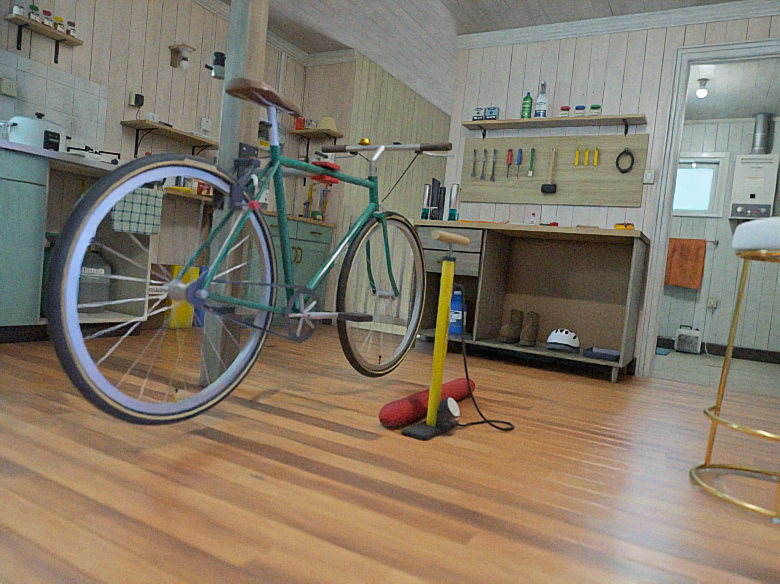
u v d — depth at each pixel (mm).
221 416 1787
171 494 1188
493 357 3765
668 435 2124
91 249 3391
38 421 1564
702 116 5401
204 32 3923
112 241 3302
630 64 3608
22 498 1103
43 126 2779
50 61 3075
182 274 1511
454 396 2233
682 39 3464
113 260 3297
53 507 1079
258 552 991
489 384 2787
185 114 3863
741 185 5197
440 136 6106
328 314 1891
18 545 937
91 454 1364
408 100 5426
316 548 1025
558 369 3520
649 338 3531
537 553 1090
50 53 3067
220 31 4041
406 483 1381
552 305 3815
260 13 2080
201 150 3905
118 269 3274
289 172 1983
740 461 1870
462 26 3978
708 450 1710
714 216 5450
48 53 3058
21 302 2574
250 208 1502
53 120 3110
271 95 1573
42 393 1844
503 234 3812
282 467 1405
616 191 3628
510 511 1276
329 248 4693
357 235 2129
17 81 2933
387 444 1673
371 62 4813
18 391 1839
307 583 911
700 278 5442
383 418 1888
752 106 4995
